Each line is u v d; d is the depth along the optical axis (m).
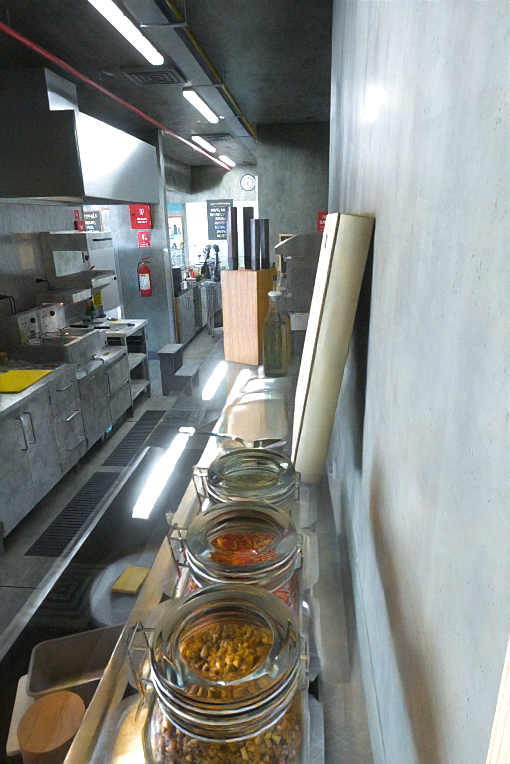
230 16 2.704
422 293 0.317
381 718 0.466
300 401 0.711
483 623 0.203
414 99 0.348
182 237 10.353
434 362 0.286
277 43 3.134
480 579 0.207
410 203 0.357
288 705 0.283
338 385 0.610
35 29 2.822
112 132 3.590
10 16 2.639
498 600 0.188
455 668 0.240
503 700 0.139
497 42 0.195
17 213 4.027
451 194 0.255
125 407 4.577
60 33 2.890
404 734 0.359
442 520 0.266
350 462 0.817
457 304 0.243
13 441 2.831
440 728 0.265
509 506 0.179
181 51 2.909
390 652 0.421
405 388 0.369
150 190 4.465
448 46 0.263
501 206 0.189
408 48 0.371
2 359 3.514
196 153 8.116
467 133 0.230
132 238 6.341
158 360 6.801
